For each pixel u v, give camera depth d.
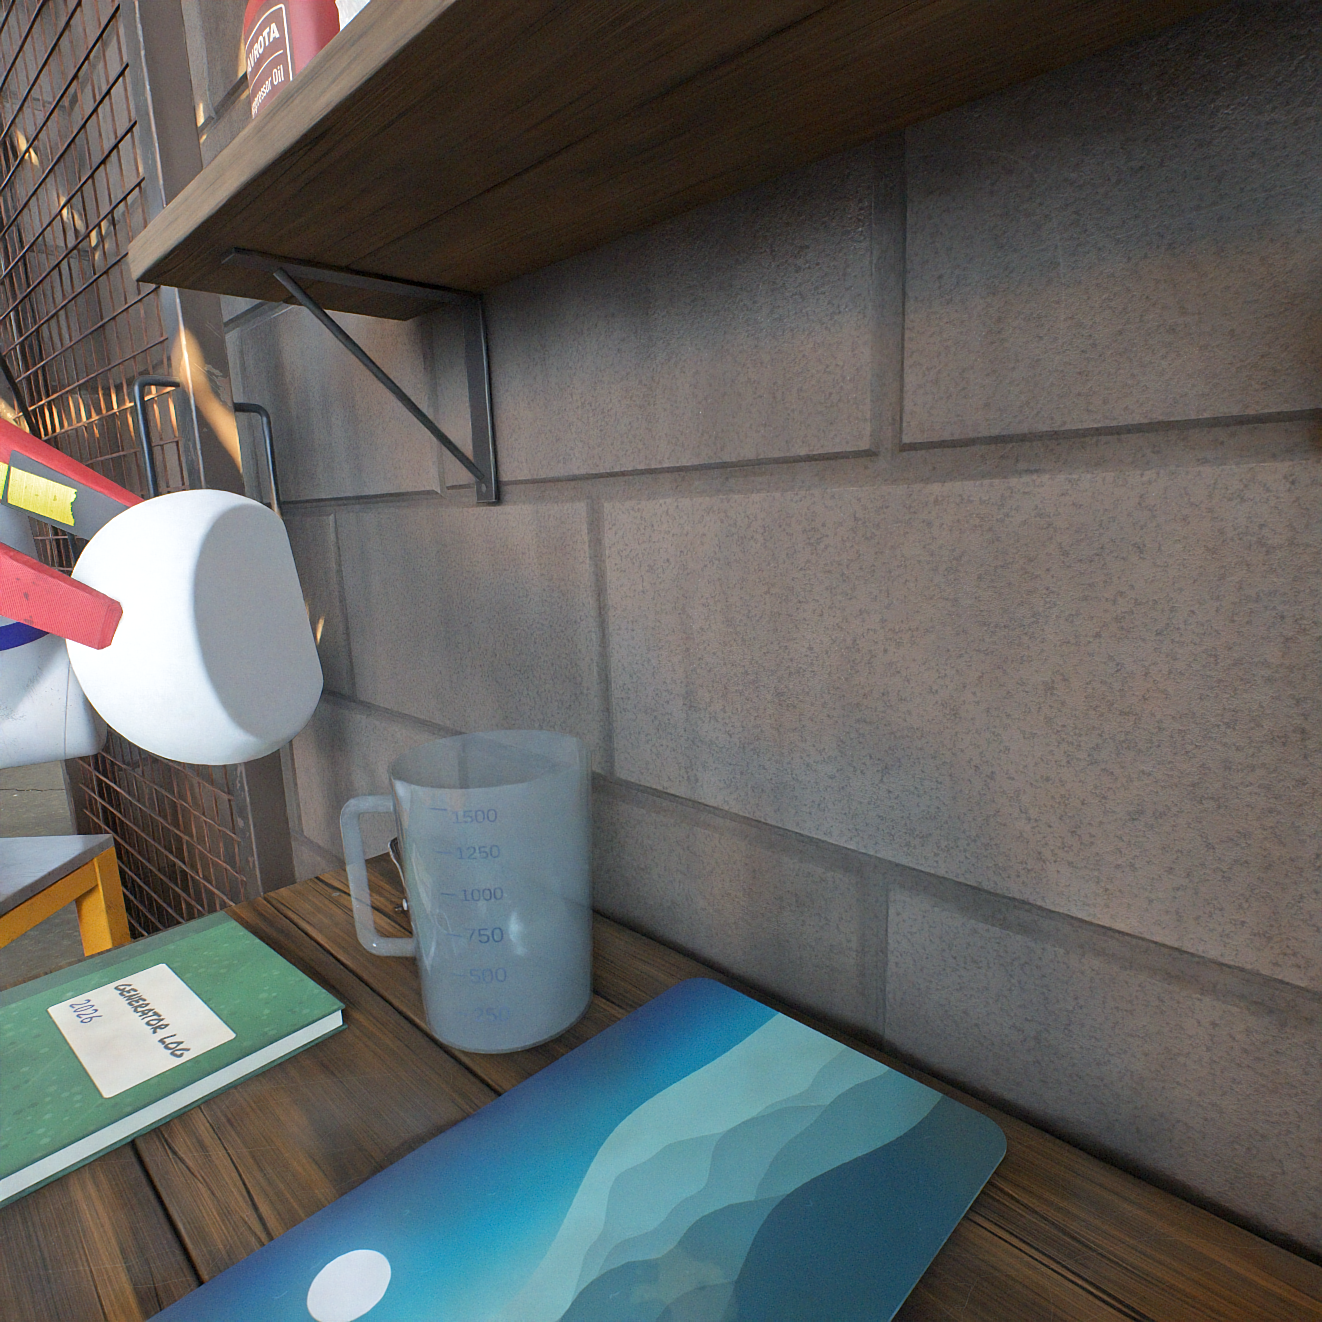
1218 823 0.352
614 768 0.647
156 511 0.197
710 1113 0.423
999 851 0.425
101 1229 0.371
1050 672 0.392
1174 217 0.329
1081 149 0.348
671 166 0.425
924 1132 0.405
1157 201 0.332
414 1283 0.335
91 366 1.468
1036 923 0.423
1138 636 0.362
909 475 0.431
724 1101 0.431
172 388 0.834
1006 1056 0.442
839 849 0.503
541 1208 0.369
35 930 2.388
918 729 0.447
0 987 0.573
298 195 0.445
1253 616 0.331
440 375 0.723
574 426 0.608
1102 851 0.389
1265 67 0.302
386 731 0.916
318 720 1.052
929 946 0.465
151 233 0.541
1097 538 0.368
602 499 0.605
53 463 0.250
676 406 0.533
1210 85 0.315
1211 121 0.316
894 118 0.381
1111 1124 0.407
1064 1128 0.425
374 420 0.821
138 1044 0.478
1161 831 0.369
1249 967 0.353
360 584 0.905
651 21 0.299
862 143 0.406
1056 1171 0.384
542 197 0.460
